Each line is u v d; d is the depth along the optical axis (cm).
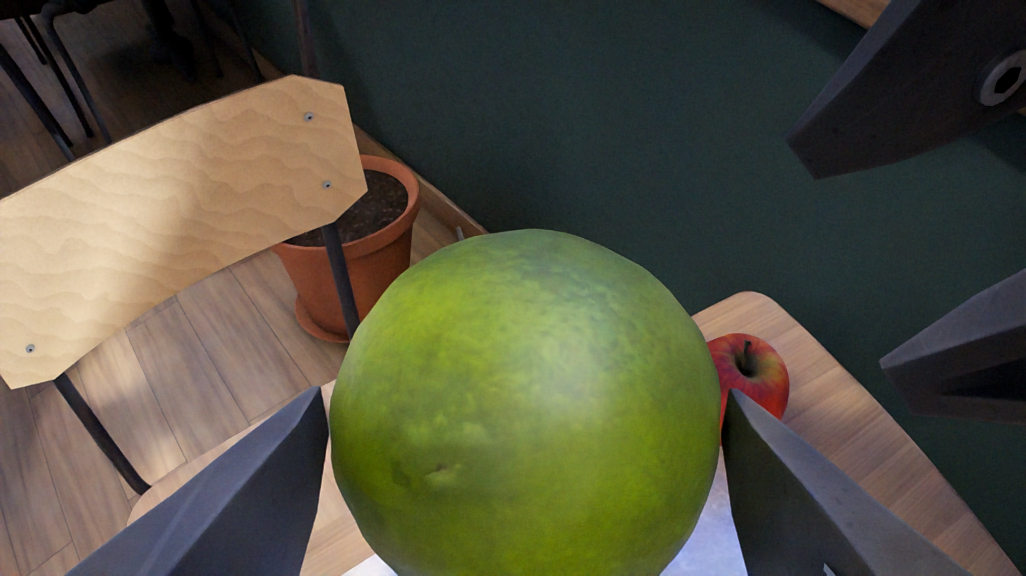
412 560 11.6
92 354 142.4
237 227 61.6
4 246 48.1
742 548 11.7
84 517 126.1
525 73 96.4
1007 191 50.2
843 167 10.4
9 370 55.1
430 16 104.8
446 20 102.0
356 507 11.9
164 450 131.5
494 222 137.0
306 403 11.5
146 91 190.3
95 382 139.0
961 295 60.1
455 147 129.7
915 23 8.4
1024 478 65.0
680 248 96.3
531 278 10.1
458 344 10.0
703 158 80.1
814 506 9.1
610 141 92.6
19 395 138.8
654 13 69.1
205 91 188.3
